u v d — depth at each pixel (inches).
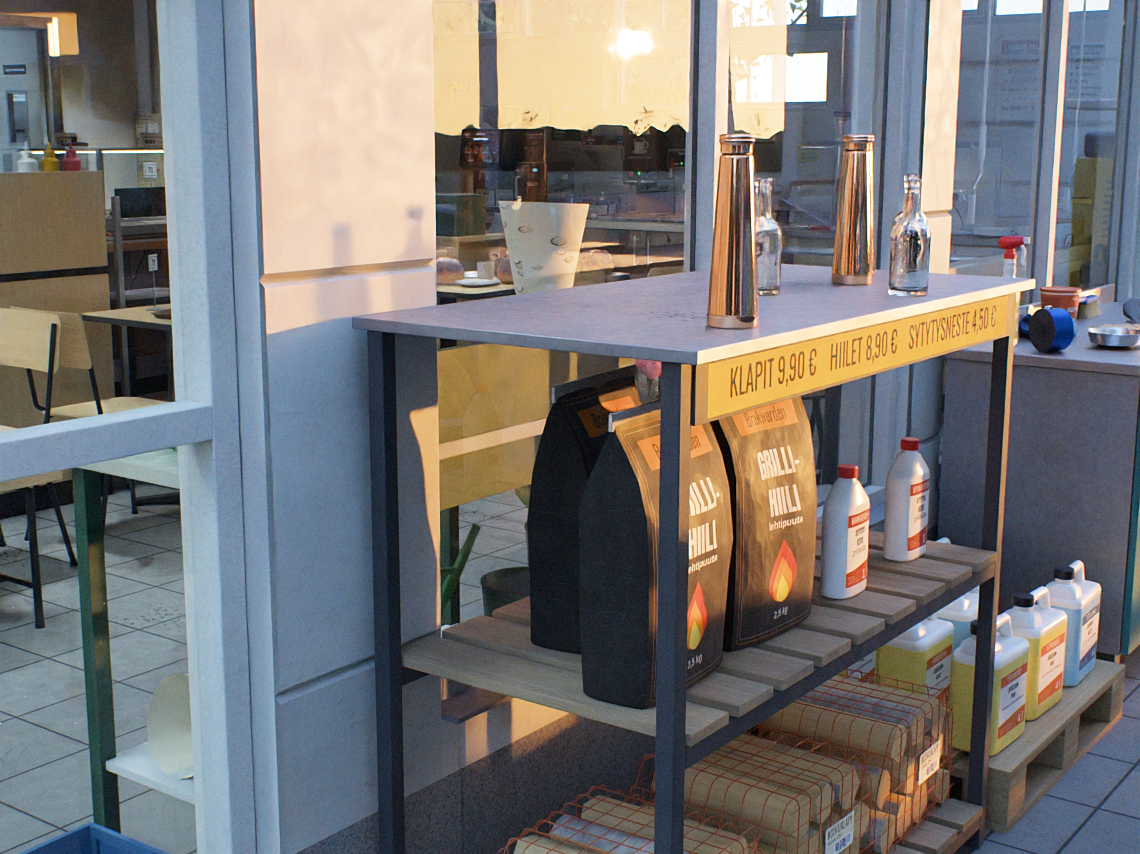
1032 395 151.00
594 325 81.88
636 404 94.55
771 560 91.40
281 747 86.38
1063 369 148.74
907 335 94.57
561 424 87.71
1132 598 148.43
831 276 105.51
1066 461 149.98
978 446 155.21
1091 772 131.92
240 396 83.21
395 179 87.89
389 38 86.14
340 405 86.37
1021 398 151.72
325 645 87.66
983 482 155.48
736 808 98.26
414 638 94.12
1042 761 131.71
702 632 84.78
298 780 87.14
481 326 81.30
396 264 89.19
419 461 92.51
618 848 90.20
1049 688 131.26
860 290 100.92
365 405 88.05
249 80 78.97
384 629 88.43
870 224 104.17
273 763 86.38
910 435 153.61
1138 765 133.41
